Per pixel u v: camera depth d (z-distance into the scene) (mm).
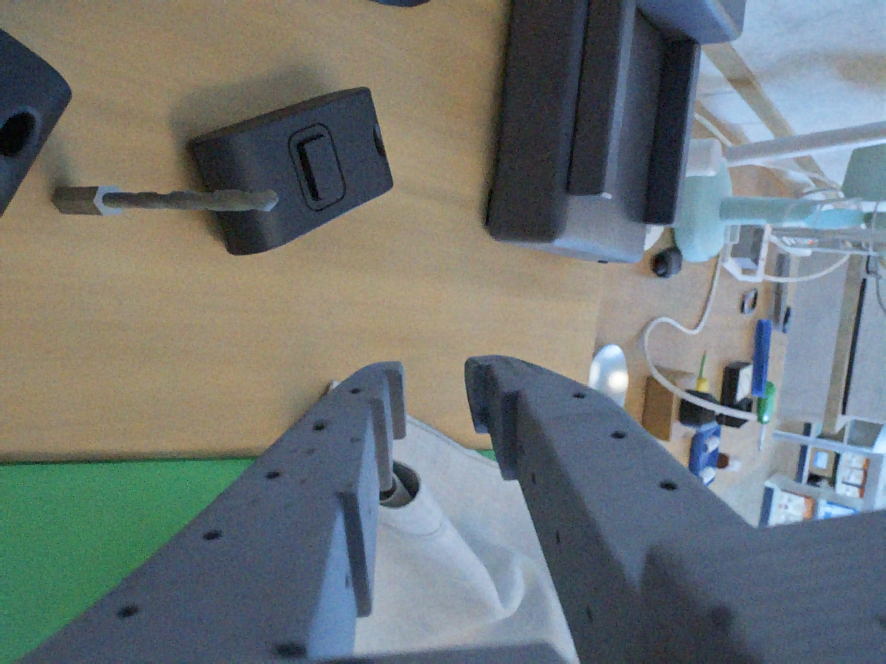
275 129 167
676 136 307
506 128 270
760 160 427
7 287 143
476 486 294
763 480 5280
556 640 274
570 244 268
